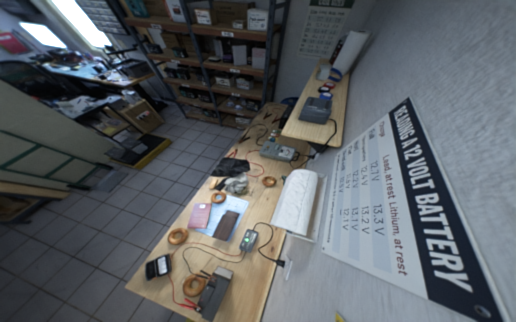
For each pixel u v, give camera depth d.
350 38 0.739
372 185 0.279
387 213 0.221
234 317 0.599
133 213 1.638
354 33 0.715
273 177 0.988
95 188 1.789
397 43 0.454
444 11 0.303
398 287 0.166
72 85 2.892
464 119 0.179
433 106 0.229
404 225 0.189
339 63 0.846
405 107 0.285
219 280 0.579
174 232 0.762
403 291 0.163
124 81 2.036
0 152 1.242
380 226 0.223
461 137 0.173
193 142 2.350
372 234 0.231
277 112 1.515
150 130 2.407
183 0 1.120
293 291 0.409
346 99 0.751
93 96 2.908
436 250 0.148
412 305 0.150
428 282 0.143
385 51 0.521
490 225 0.124
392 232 0.200
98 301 1.195
